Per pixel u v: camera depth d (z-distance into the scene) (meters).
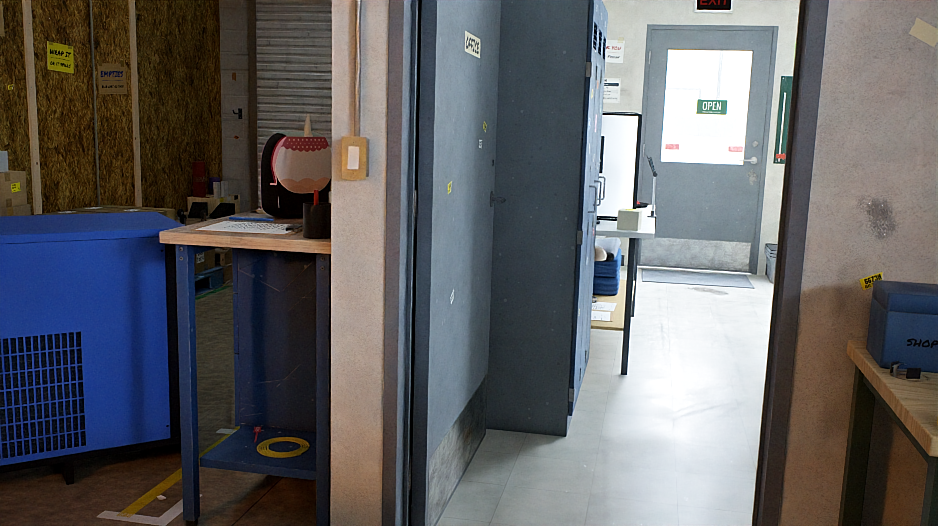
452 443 3.023
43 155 6.118
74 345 3.031
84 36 6.467
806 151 2.166
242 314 3.053
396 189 2.391
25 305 2.929
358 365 2.509
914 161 2.130
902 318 1.929
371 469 2.554
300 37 8.223
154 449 3.439
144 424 3.202
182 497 2.804
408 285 2.513
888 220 2.163
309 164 3.037
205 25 8.163
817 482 2.303
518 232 3.610
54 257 2.952
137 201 7.239
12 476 3.152
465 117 2.892
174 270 3.169
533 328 3.664
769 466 2.311
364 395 2.520
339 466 2.573
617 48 7.727
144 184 7.355
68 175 6.393
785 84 7.491
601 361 4.875
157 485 3.114
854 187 2.167
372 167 2.404
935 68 2.088
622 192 4.896
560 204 3.557
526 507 3.034
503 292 3.664
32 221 3.200
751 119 7.594
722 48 7.547
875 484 2.274
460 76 2.781
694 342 5.356
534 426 3.733
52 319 2.980
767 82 7.519
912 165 2.132
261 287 3.021
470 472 3.314
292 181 3.001
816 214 2.195
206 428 3.680
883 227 2.168
